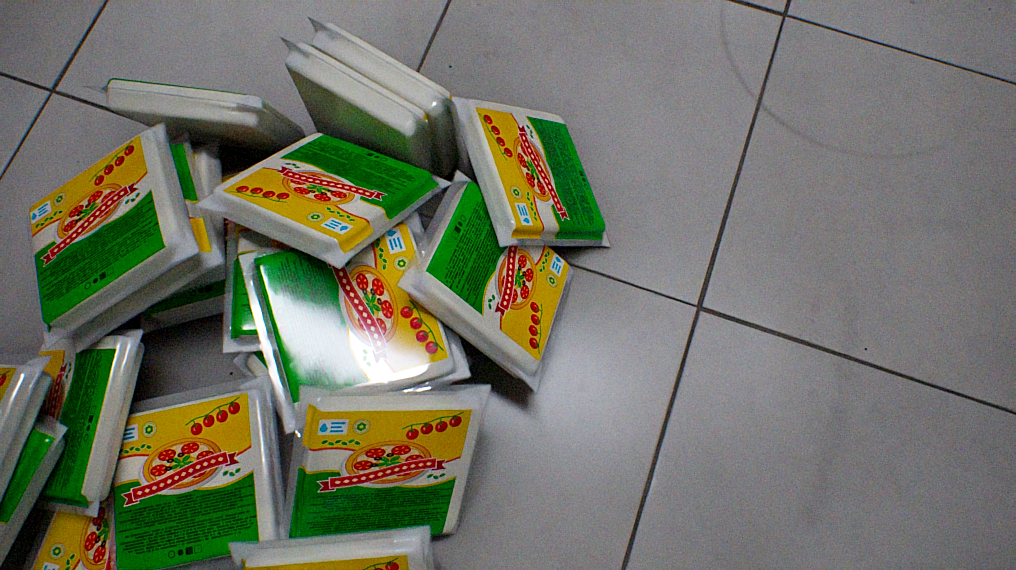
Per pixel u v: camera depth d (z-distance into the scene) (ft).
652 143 2.400
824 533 2.064
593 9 2.541
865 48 2.508
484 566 2.031
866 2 2.561
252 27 2.508
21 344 2.193
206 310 2.121
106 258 1.838
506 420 2.143
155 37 2.493
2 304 2.227
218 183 2.131
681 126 2.418
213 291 2.065
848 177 2.372
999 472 2.115
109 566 1.942
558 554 2.042
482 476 2.099
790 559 2.044
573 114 2.426
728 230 2.317
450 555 2.038
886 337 2.224
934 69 2.487
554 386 2.173
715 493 2.091
